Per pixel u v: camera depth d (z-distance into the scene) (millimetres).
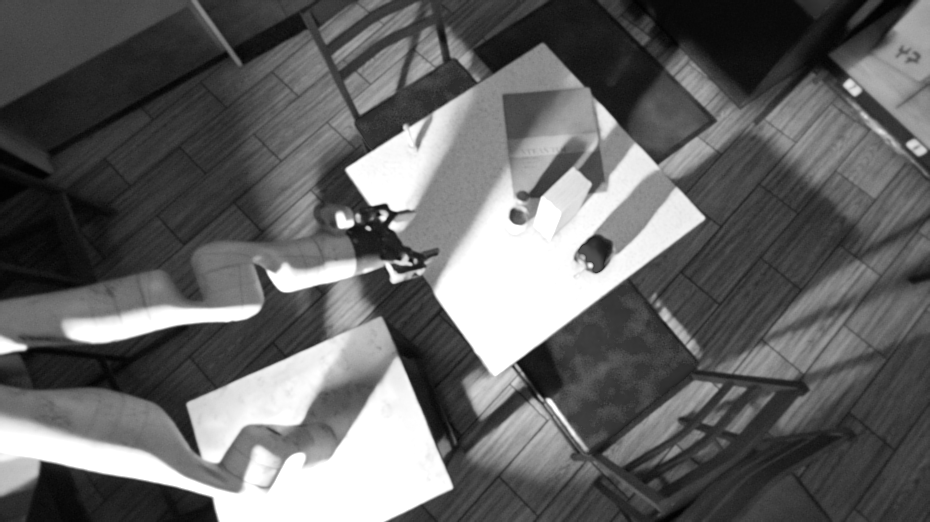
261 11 1981
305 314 1825
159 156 2012
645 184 1123
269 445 735
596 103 1182
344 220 688
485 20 2156
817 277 1821
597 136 1154
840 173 1930
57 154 2025
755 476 928
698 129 1990
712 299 1810
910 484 1630
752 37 1692
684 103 2020
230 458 729
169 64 2021
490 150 1155
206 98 2081
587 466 1666
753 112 2008
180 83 2103
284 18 2069
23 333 535
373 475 1023
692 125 1993
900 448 1660
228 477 717
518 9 2167
